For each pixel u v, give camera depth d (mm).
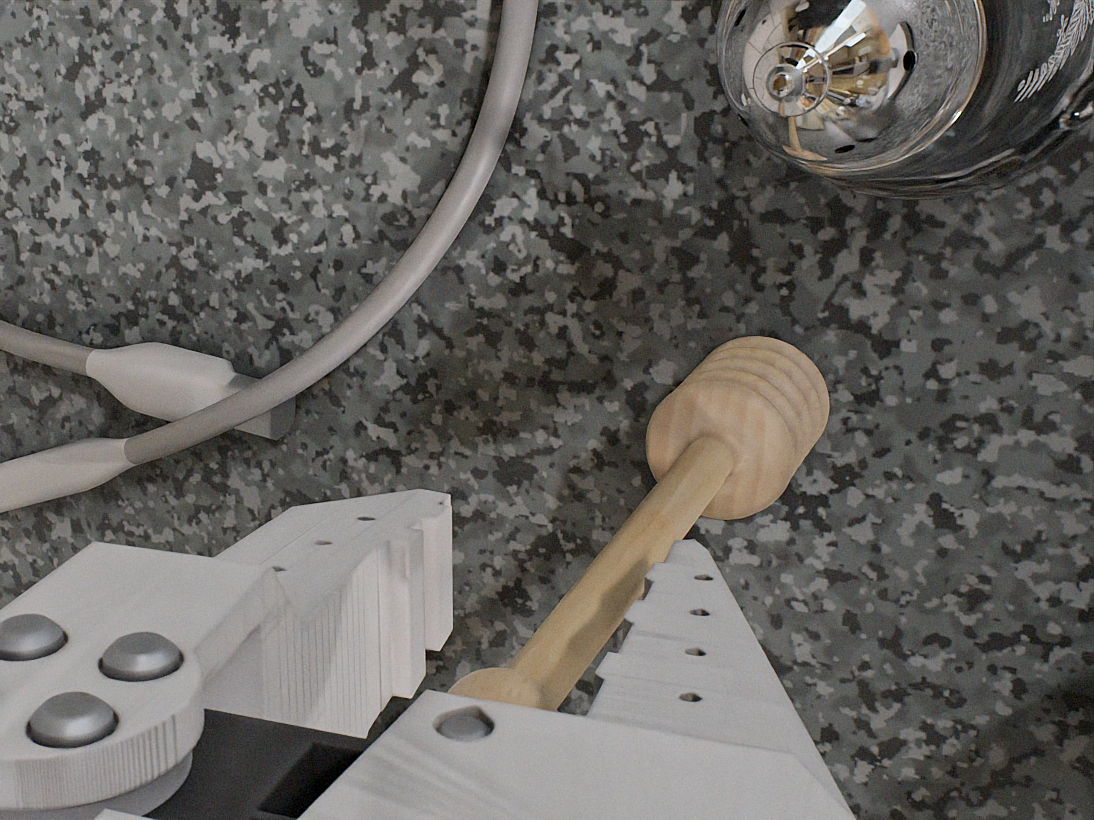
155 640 118
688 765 107
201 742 121
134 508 307
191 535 302
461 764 109
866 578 240
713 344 241
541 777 107
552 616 170
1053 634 229
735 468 217
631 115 237
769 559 247
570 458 258
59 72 285
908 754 245
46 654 119
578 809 103
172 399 279
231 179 274
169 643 117
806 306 232
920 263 223
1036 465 223
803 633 248
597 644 169
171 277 287
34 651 119
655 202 239
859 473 236
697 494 201
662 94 233
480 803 104
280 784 115
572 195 245
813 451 238
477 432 265
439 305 262
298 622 142
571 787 105
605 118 239
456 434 267
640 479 253
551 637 165
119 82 280
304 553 165
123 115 281
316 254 270
